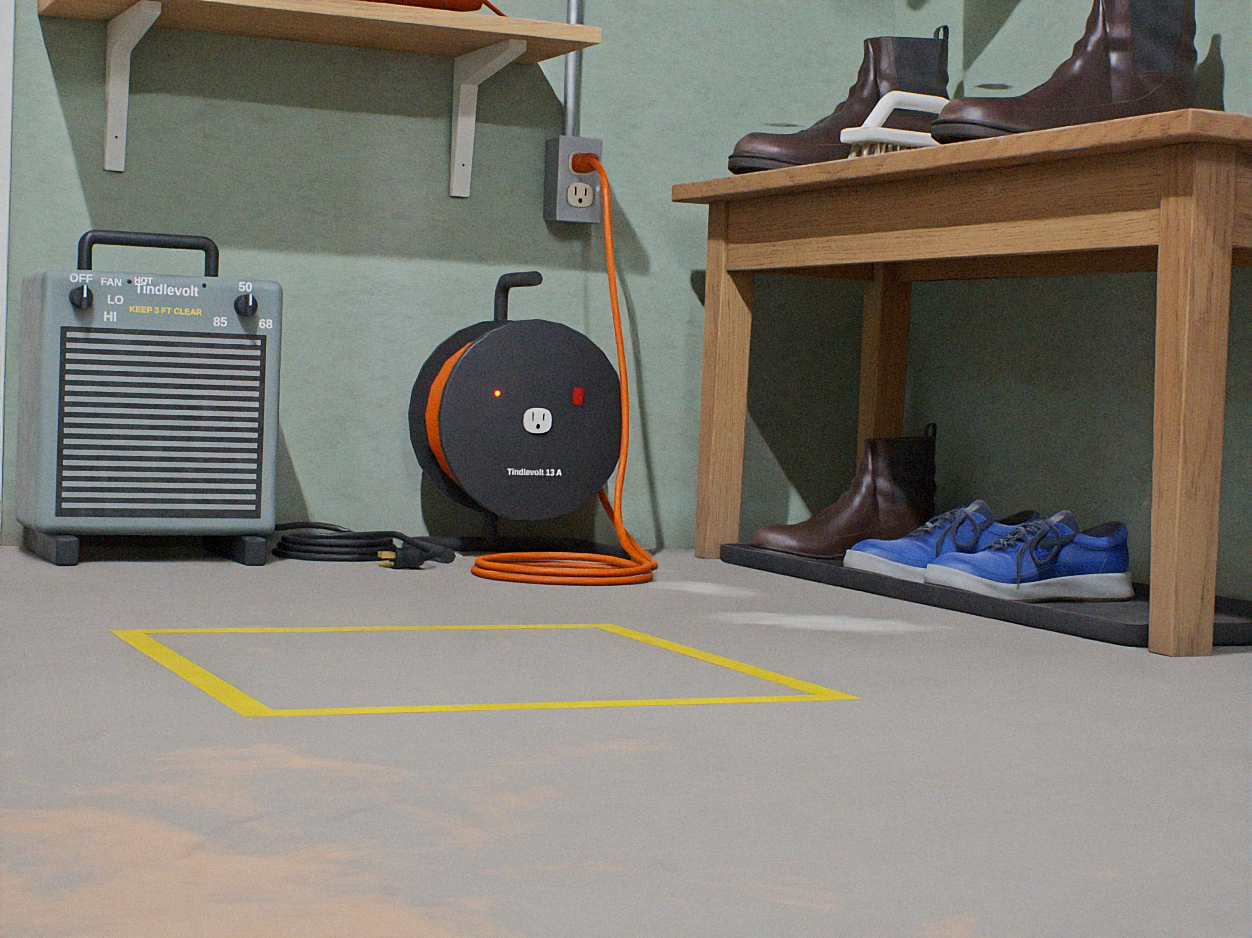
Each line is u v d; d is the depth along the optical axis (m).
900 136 2.380
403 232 2.663
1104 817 1.151
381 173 2.648
